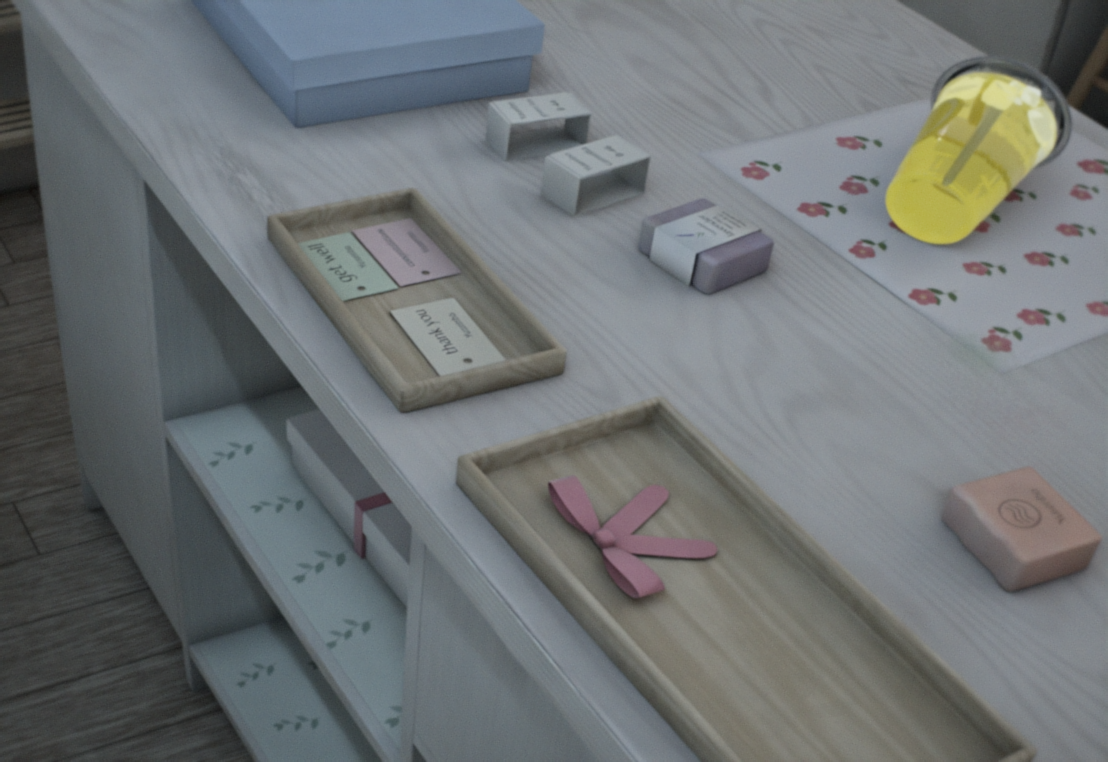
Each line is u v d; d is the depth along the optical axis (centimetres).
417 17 114.7
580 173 104.3
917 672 75.0
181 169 107.1
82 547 186.0
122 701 168.1
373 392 89.7
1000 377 95.5
